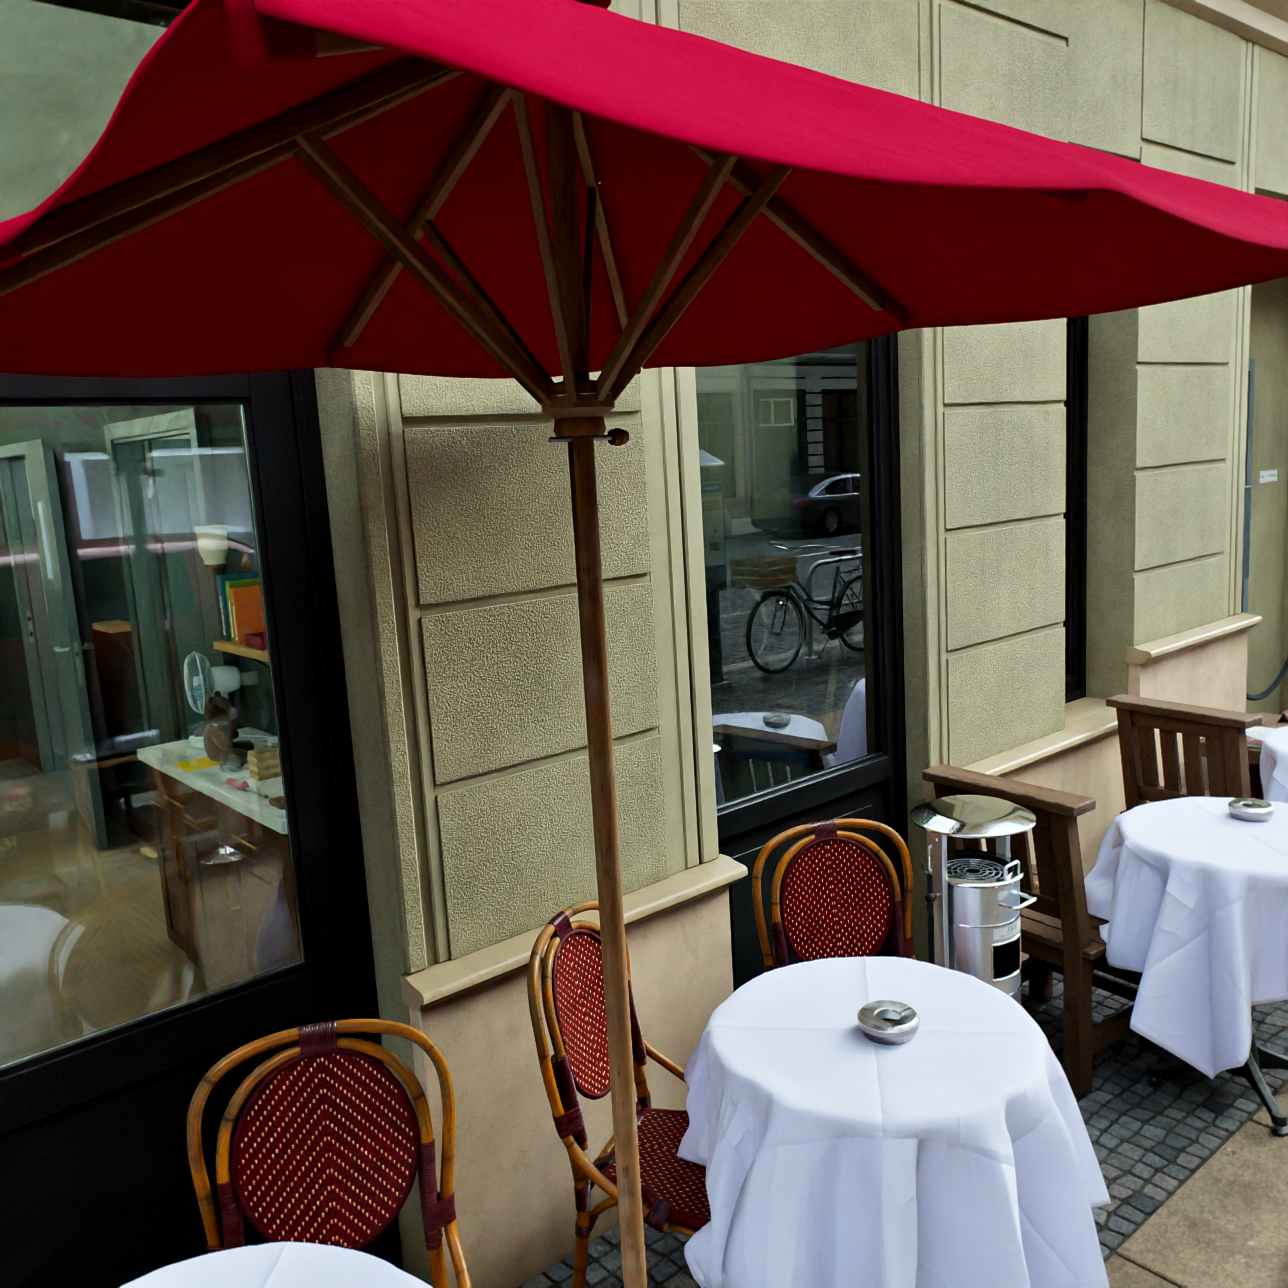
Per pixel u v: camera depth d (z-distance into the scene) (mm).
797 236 1793
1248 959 2880
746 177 1707
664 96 738
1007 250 1683
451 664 2373
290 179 1610
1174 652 4442
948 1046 2096
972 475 3545
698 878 2843
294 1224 1880
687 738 2844
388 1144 1918
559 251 1503
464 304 1414
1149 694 4387
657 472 2711
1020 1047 2073
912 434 3402
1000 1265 1867
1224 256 1561
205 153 1197
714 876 2855
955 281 1814
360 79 1301
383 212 1334
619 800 2707
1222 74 4388
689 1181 2199
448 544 2344
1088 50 3771
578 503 1554
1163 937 2939
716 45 1382
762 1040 2153
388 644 2276
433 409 2296
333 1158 1906
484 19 704
